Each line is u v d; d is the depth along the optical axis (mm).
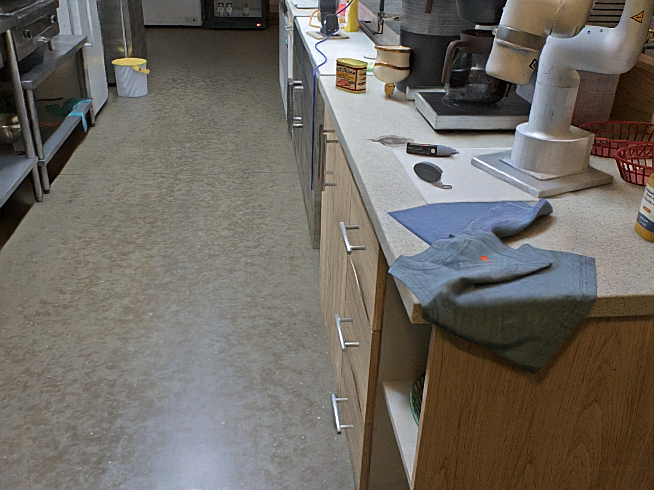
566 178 1267
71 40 3989
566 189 1239
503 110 1569
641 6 1076
